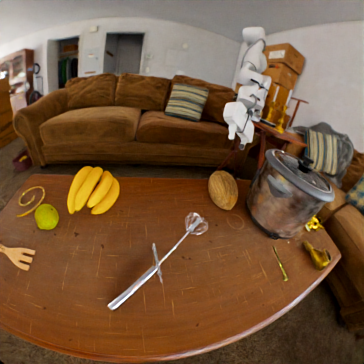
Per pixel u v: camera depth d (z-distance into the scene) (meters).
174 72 2.671
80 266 0.211
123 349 0.106
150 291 0.213
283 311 0.178
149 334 0.141
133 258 0.265
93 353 0.082
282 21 0.954
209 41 2.268
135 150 1.029
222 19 1.504
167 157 1.131
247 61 0.397
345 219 0.391
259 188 0.383
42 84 1.742
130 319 0.158
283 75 1.251
